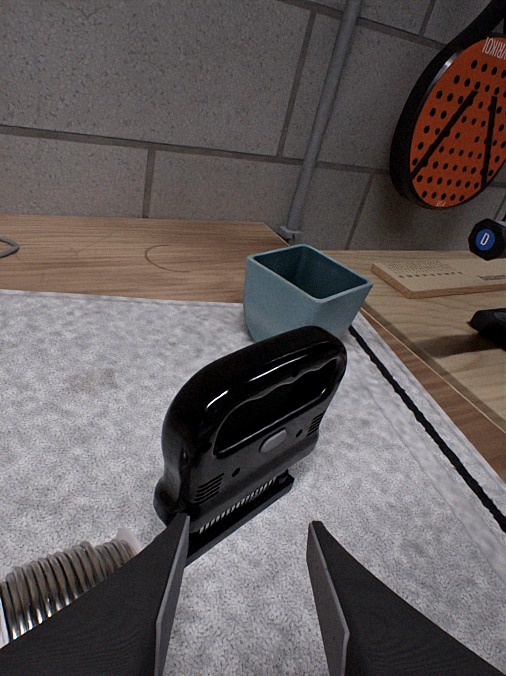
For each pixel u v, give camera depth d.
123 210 0.683
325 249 0.904
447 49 0.716
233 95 0.661
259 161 0.736
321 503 0.334
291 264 0.483
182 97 0.632
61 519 0.281
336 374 0.275
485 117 0.793
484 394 0.603
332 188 0.830
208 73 0.630
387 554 0.311
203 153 0.689
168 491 0.236
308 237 0.868
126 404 0.371
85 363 0.400
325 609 0.141
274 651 0.248
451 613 0.287
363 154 0.818
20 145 0.579
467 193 0.871
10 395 0.352
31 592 0.191
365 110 0.771
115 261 0.569
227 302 0.548
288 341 0.241
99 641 0.106
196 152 0.683
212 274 0.598
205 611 0.256
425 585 0.299
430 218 0.988
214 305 0.526
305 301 0.396
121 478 0.314
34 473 0.302
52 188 0.623
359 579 0.141
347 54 0.703
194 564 0.276
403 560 0.310
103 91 0.586
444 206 0.861
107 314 0.466
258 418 0.249
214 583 0.270
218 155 0.701
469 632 0.280
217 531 0.285
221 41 0.615
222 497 0.245
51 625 0.111
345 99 0.743
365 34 0.698
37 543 0.266
